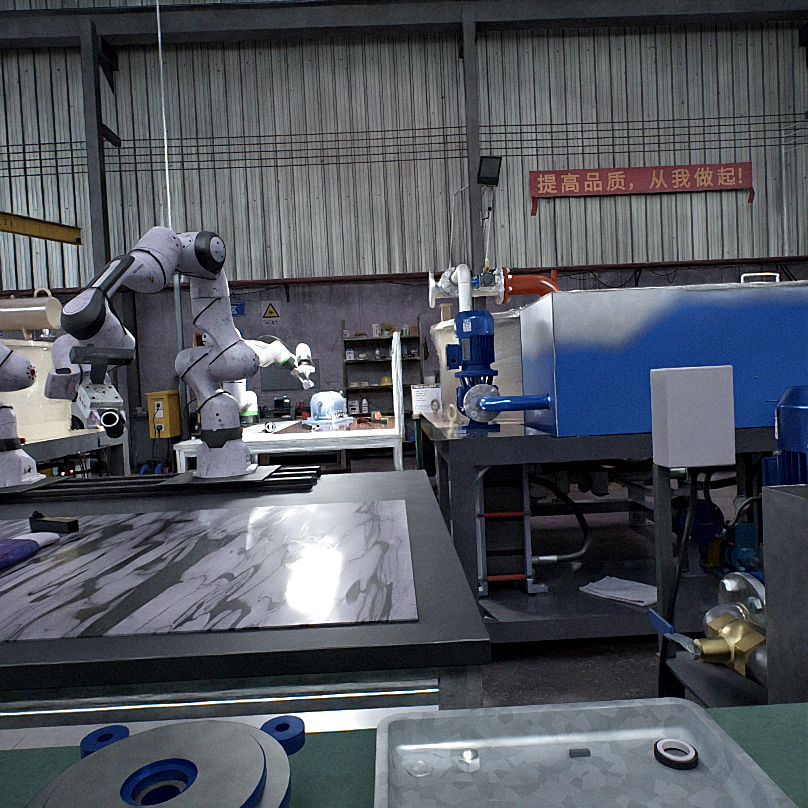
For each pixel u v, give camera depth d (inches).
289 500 60.28
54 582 36.58
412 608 29.61
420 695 26.39
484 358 105.62
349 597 31.57
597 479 134.98
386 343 368.81
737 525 103.31
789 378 91.10
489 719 21.95
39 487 70.45
